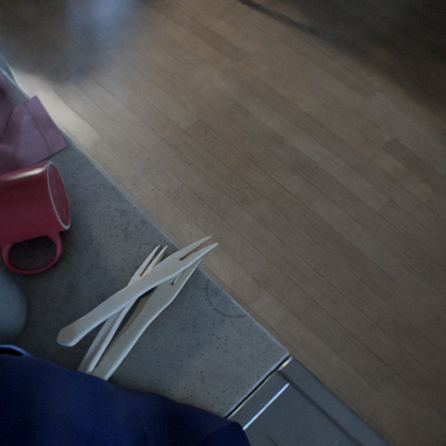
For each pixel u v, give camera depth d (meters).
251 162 1.573
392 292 1.358
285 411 0.439
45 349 0.467
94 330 0.476
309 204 1.497
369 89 1.718
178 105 1.691
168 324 0.479
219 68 1.772
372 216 1.474
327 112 1.667
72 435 0.366
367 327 1.313
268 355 0.463
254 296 1.364
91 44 1.859
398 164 1.562
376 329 1.309
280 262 1.410
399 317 1.323
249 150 1.595
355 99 1.695
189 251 0.494
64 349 0.467
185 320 0.481
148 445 0.421
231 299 0.491
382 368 1.257
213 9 1.940
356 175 1.544
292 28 1.876
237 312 0.484
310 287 1.373
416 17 1.923
